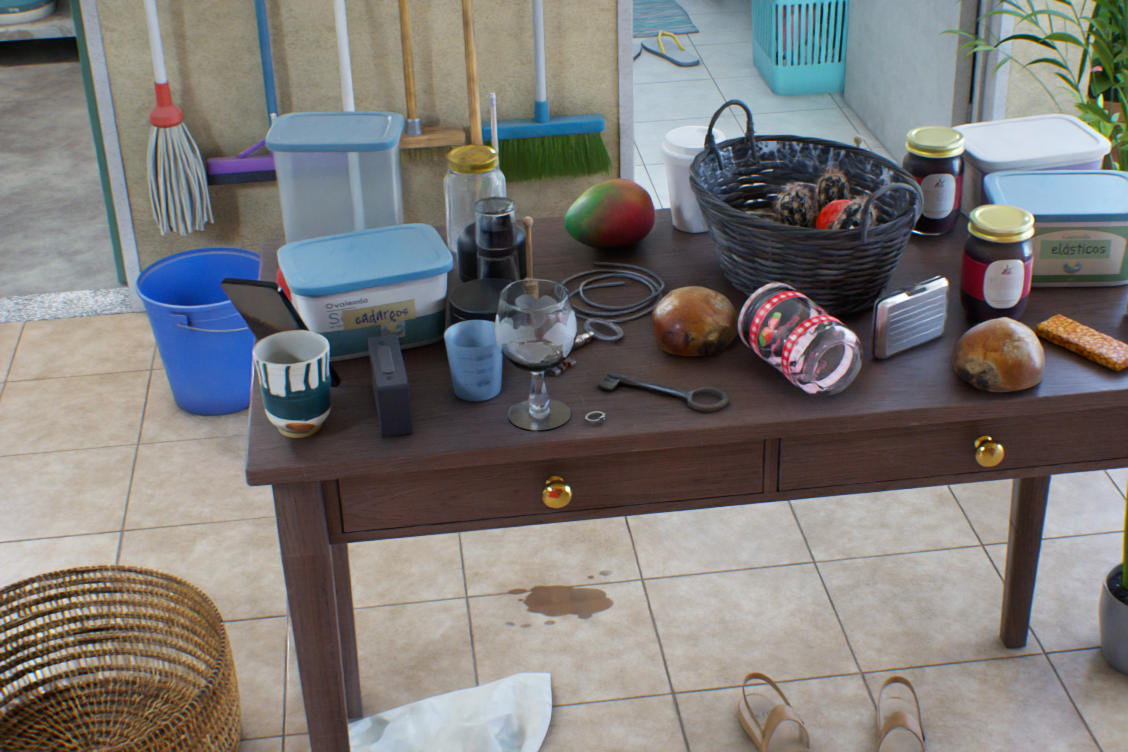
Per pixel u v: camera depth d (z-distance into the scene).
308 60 3.631
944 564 2.948
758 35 5.034
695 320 1.983
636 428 1.867
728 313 2.006
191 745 2.389
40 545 3.063
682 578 2.931
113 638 2.712
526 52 3.687
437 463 1.839
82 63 3.709
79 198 4.415
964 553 2.975
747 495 1.961
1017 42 3.827
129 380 3.578
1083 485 3.149
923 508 3.097
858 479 1.969
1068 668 2.700
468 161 2.197
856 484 1.975
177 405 3.484
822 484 1.966
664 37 5.394
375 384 1.867
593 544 3.025
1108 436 1.987
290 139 2.124
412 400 1.931
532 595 2.898
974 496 3.126
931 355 1.992
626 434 1.857
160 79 3.522
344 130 2.146
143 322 3.805
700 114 4.807
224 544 3.052
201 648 2.659
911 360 1.983
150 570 2.633
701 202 2.099
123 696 2.682
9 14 5.283
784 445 1.933
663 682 2.694
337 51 3.631
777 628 2.806
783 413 1.887
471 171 2.190
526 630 2.818
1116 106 4.214
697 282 2.171
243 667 2.753
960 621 2.810
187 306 3.283
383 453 1.835
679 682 2.694
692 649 2.764
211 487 3.215
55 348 3.709
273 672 2.740
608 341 2.041
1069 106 3.918
